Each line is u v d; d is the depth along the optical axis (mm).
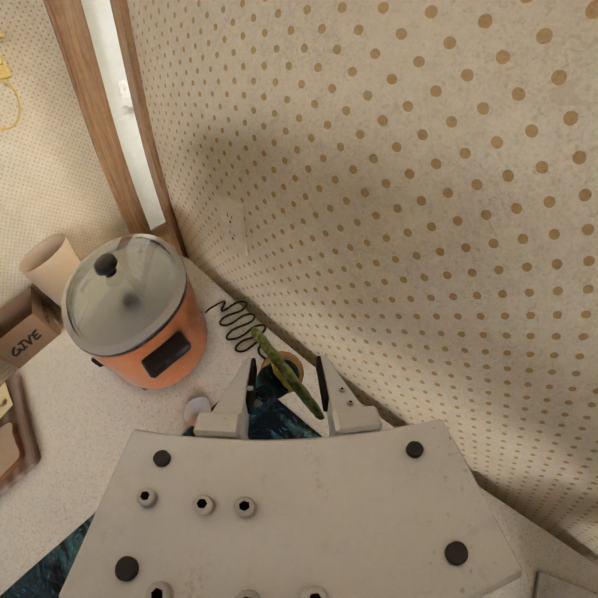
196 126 316
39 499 229
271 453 68
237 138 280
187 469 60
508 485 297
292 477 60
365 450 68
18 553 163
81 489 266
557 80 65
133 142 1228
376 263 261
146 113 381
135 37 252
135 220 1423
